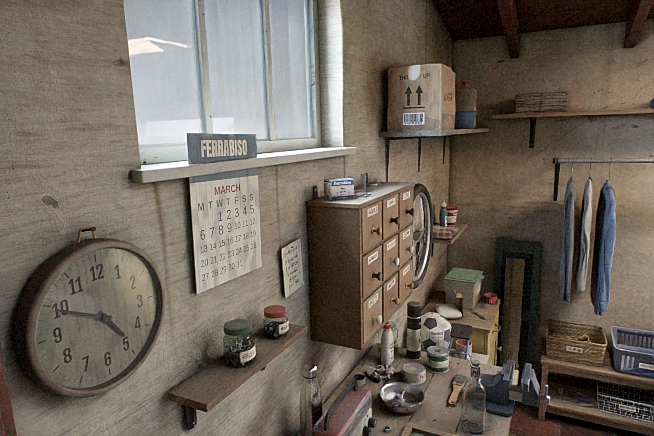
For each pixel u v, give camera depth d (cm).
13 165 64.6
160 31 319.2
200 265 98.3
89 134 74.7
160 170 84.6
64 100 70.6
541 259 304.3
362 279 138.0
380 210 147.6
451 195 323.4
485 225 316.7
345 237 136.2
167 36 317.2
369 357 189.8
